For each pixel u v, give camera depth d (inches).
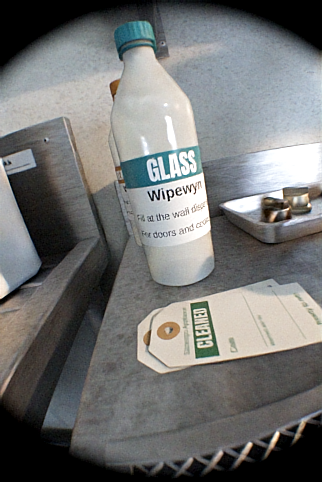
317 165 14.58
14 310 8.65
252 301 6.19
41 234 14.68
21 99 12.44
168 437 3.06
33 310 7.30
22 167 13.03
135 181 6.58
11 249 10.14
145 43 5.65
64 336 7.78
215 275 8.04
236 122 14.17
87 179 14.67
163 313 6.51
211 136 14.37
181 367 4.67
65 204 14.13
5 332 6.28
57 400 22.54
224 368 4.45
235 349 4.78
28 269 10.99
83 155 14.11
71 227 14.70
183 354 4.96
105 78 12.59
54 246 15.07
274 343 4.67
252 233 10.19
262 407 3.48
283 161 14.32
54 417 23.89
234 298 6.49
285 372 4.00
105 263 14.88
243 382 4.04
